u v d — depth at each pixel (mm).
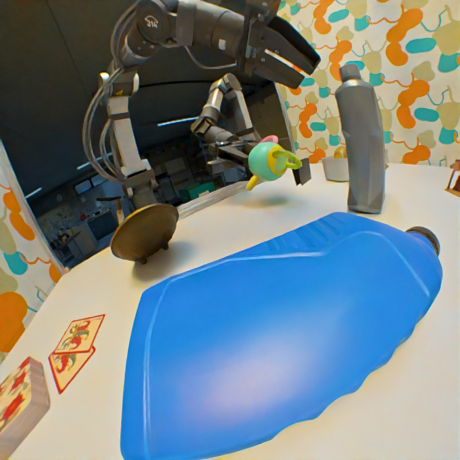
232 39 108
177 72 1698
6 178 172
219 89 421
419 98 255
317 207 279
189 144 6229
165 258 258
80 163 3334
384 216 185
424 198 182
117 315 150
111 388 68
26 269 186
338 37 318
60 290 239
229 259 107
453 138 225
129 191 364
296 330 53
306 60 107
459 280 59
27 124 864
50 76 607
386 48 234
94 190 4707
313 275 75
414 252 59
